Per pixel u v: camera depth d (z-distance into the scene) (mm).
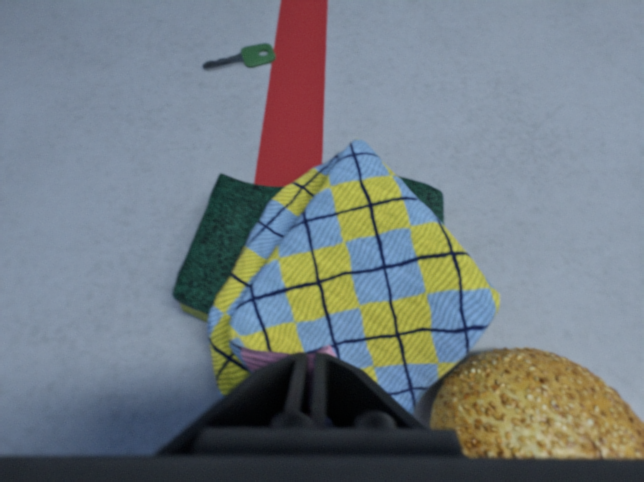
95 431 150
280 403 90
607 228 187
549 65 250
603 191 198
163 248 191
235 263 153
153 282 182
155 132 232
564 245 183
